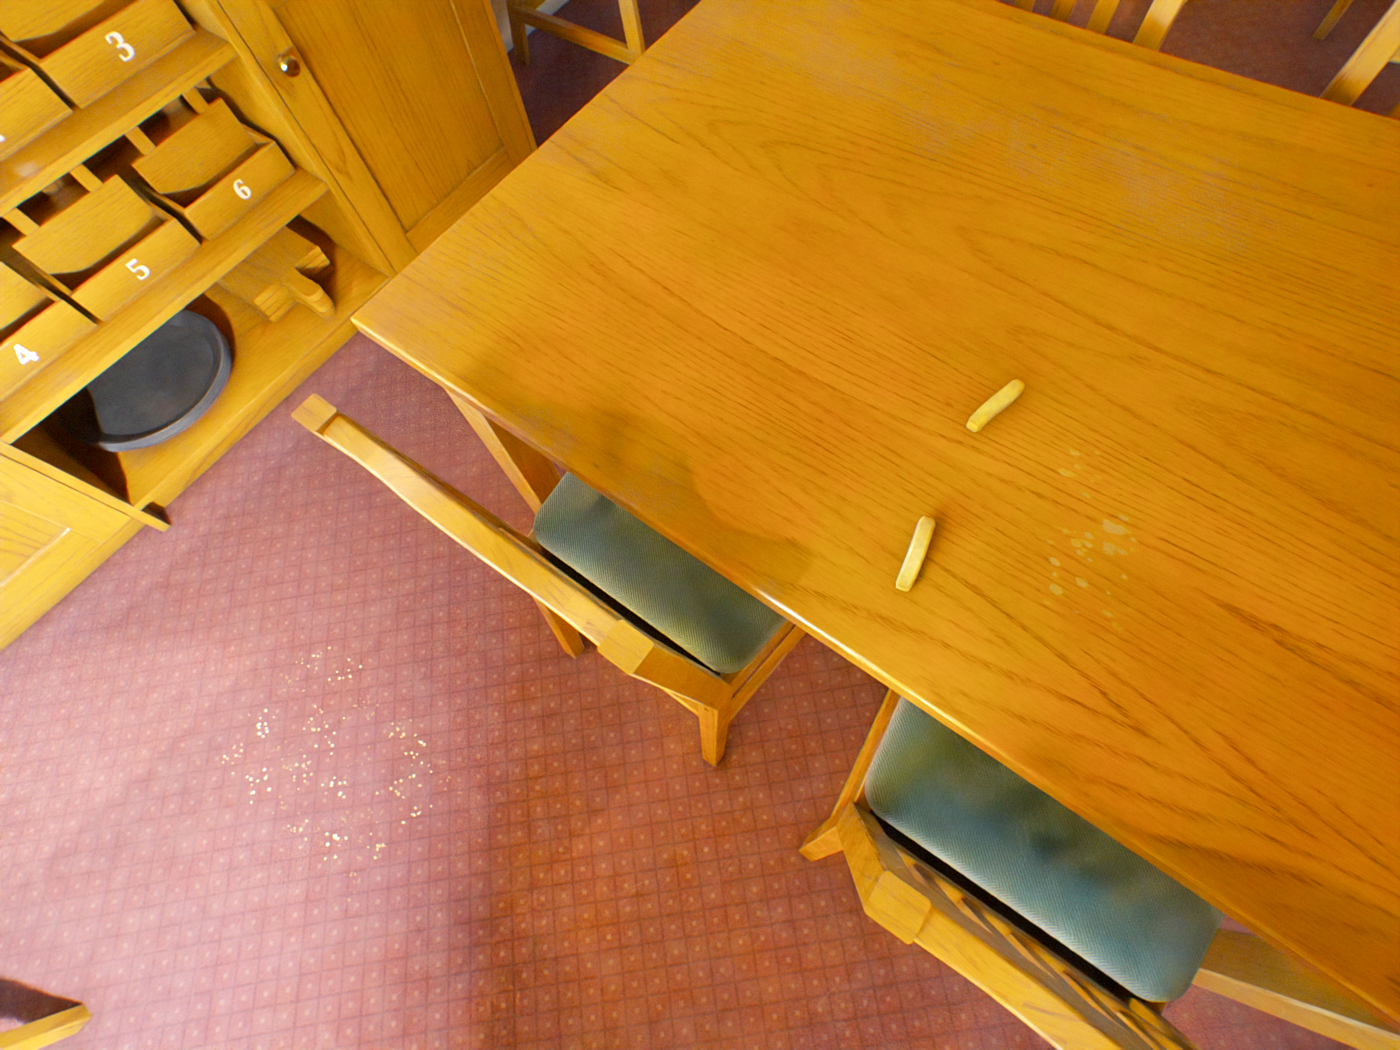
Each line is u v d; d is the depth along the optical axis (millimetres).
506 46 2081
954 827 754
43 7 1077
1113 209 713
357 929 1166
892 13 867
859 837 565
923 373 650
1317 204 695
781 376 661
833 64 837
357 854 1213
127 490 1438
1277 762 496
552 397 671
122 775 1301
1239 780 494
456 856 1200
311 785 1267
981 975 387
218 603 1428
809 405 645
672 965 1111
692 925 1131
